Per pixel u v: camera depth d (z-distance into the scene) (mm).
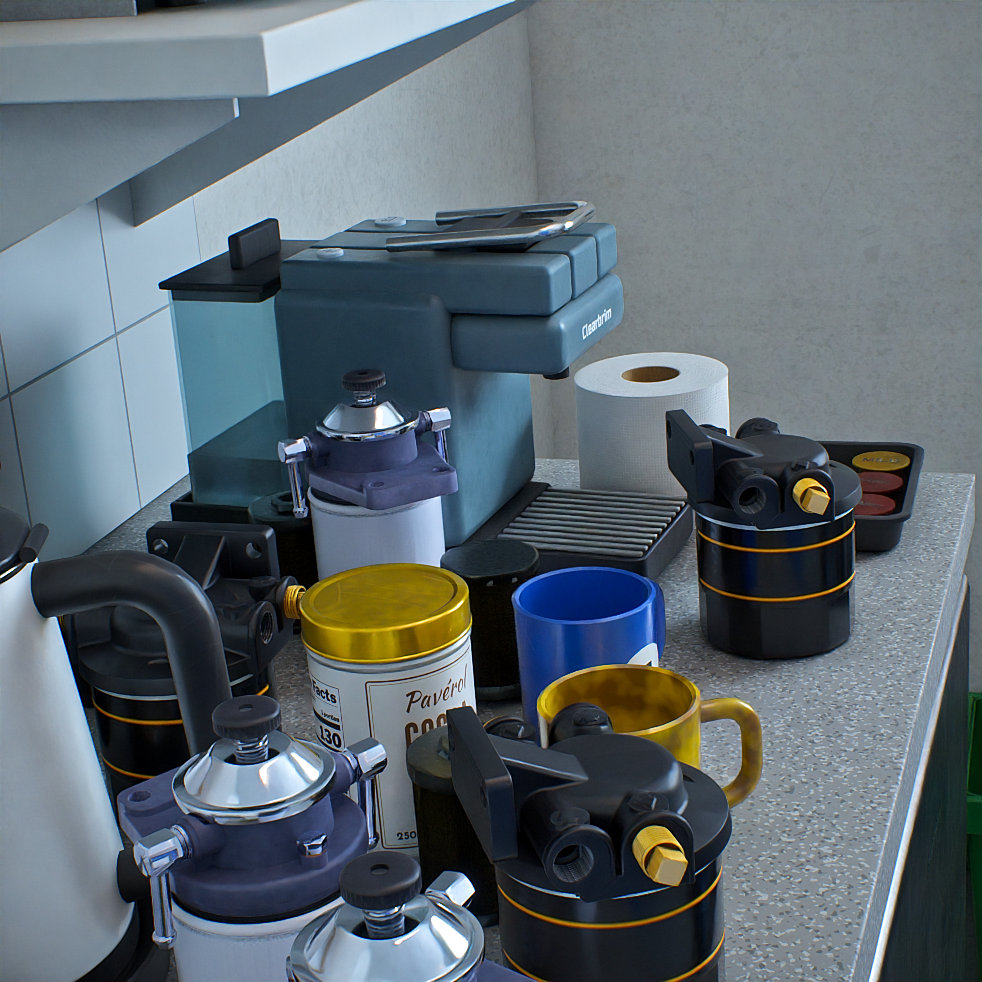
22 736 787
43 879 799
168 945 715
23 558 788
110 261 1414
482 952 608
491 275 1185
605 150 2398
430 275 1201
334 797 752
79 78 770
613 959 760
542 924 765
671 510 1300
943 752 1243
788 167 2335
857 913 879
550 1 2354
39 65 774
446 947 602
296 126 1377
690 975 775
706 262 2408
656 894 754
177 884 715
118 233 1424
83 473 1389
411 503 1135
